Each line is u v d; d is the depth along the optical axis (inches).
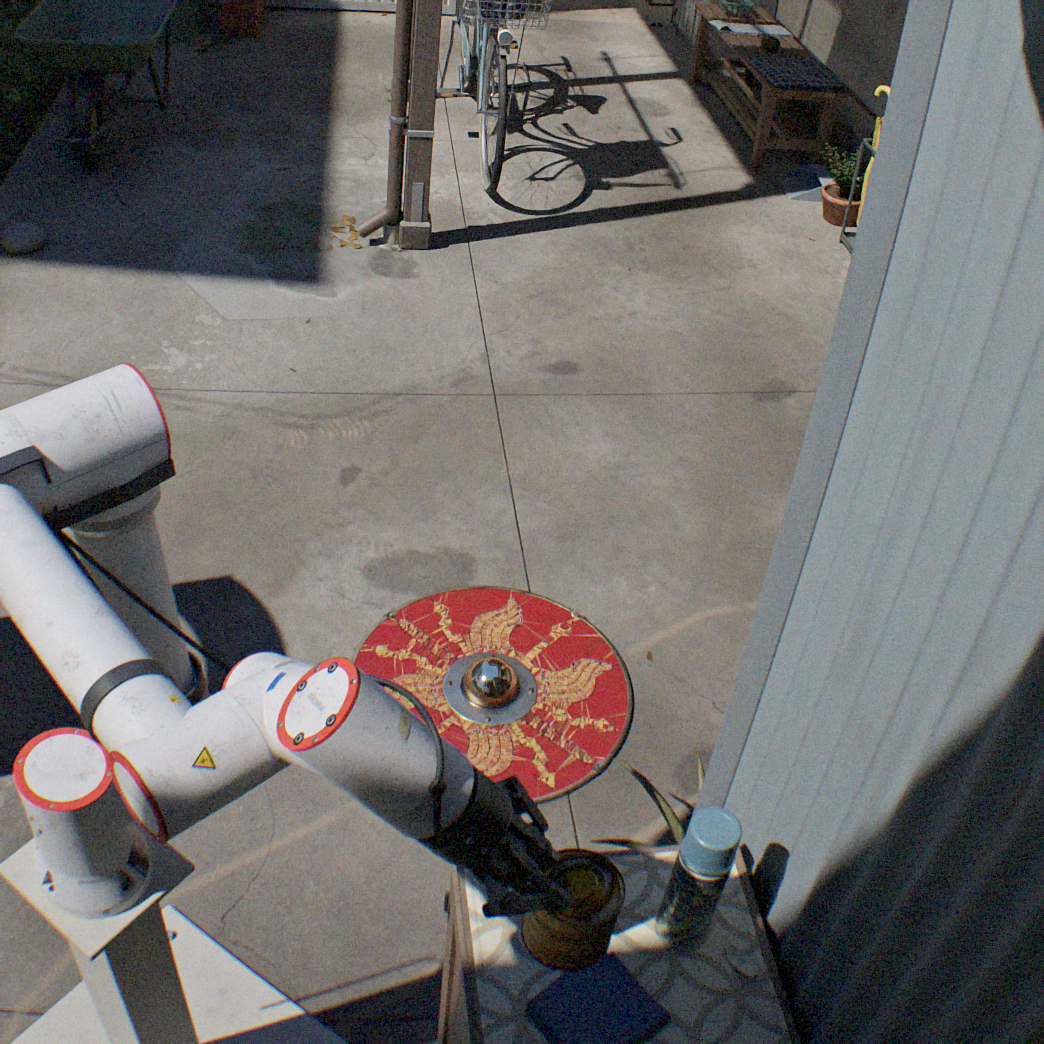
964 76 37.57
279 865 77.90
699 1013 43.10
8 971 65.37
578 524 118.28
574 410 136.62
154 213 168.60
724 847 42.54
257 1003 66.81
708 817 43.88
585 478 125.31
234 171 184.49
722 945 46.35
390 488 120.10
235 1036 64.25
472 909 47.10
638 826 85.08
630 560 114.08
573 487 123.70
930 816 36.21
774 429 137.04
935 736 35.61
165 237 162.52
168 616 45.69
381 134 204.29
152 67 195.03
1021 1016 28.79
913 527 39.70
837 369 45.44
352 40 248.69
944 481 36.69
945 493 36.69
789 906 47.18
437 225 175.46
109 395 42.65
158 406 43.49
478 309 154.95
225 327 143.75
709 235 182.32
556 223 180.39
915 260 40.67
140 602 42.22
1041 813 29.34
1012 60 34.64
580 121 219.91
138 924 48.48
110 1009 51.52
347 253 164.58
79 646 32.75
